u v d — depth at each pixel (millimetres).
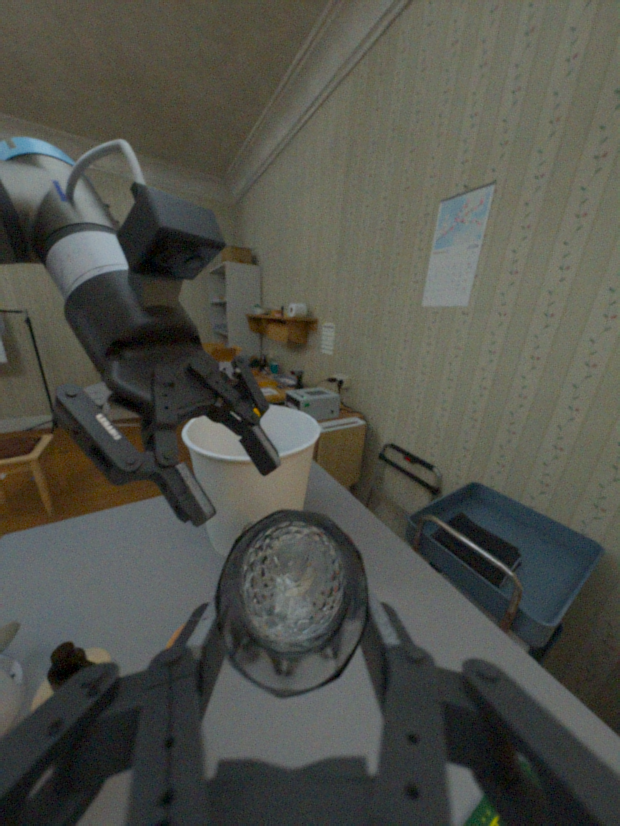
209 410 209
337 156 1565
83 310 167
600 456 760
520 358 899
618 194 679
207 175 2891
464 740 69
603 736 360
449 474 1175
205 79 1705
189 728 55
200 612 108
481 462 1049
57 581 520
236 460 462
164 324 177
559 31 735
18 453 1594
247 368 242
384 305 1385
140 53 1555
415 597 528
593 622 814
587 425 776
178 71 1658
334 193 1625
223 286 3395
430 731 55
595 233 720
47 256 181
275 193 2288
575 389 790
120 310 166
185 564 569
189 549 606
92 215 191
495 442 997
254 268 2691
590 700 842
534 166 813
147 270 155
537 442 885
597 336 739
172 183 2866
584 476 794
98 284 168
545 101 775
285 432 739
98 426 141
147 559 576
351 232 1536
